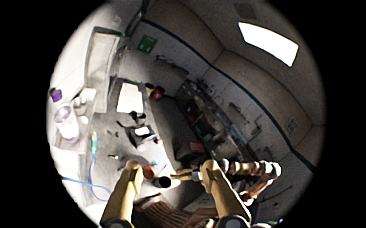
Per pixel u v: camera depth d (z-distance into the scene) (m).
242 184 0.754
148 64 1.928
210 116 2.161
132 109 0.692
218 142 1.940
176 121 2.491
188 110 2.855
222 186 0.058
